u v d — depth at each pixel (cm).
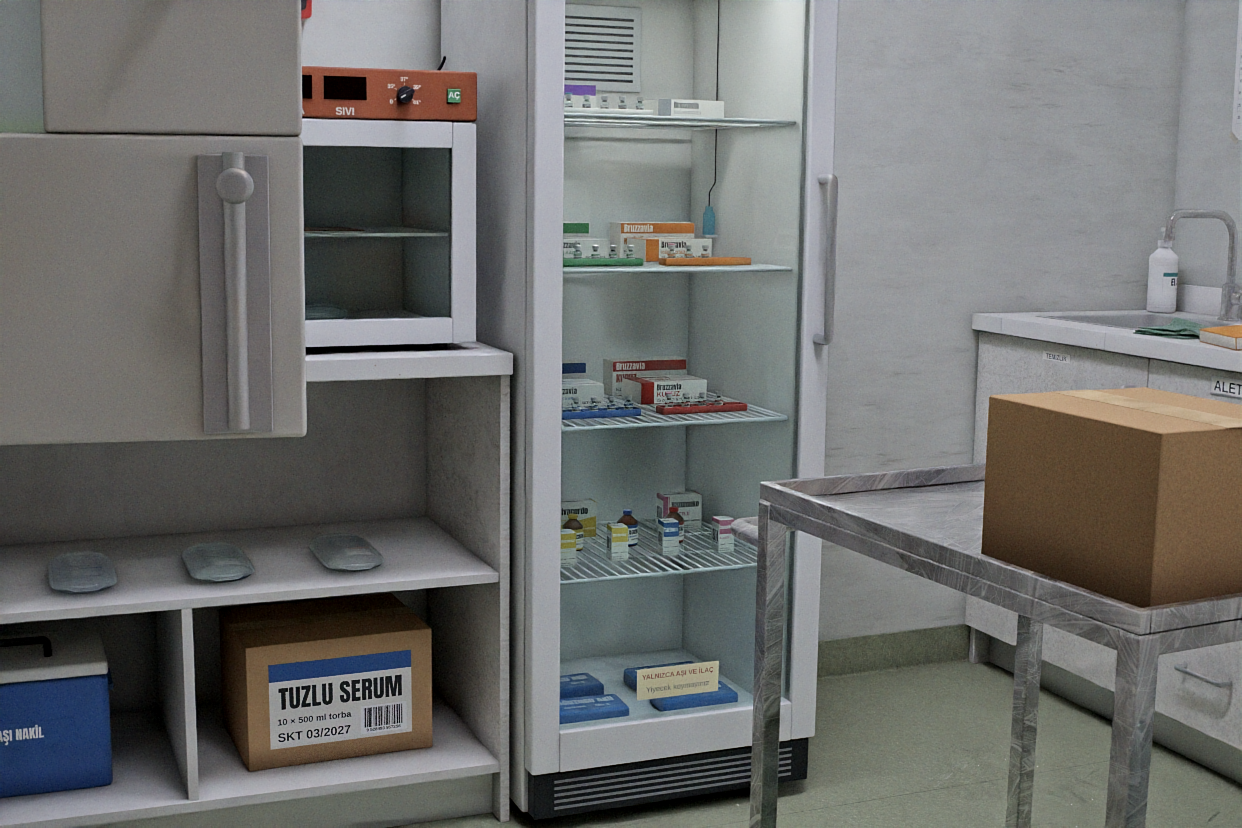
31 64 78.0
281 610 305.6
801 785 312.7
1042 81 380.7
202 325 80.2
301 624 296.2
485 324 297.2
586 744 287.0
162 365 80.3
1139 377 328.7
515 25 272.9
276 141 80.1
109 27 77.1
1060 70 382.2
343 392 322.8
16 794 269.7
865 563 381.0
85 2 76.6
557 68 266.2
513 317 281.0
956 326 381.2
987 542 149.9
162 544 303.9
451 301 279.7
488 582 285.7
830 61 286.0
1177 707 321.7
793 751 305.8
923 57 366.8
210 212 79.4
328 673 287.9
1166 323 380.4
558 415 275.5
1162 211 400.6
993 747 334.9
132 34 77.4
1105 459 133.5
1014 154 380.5
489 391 286.5
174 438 81.0
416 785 290.3
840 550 377.7
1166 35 393.2
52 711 270.1
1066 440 138.2
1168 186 400.2
